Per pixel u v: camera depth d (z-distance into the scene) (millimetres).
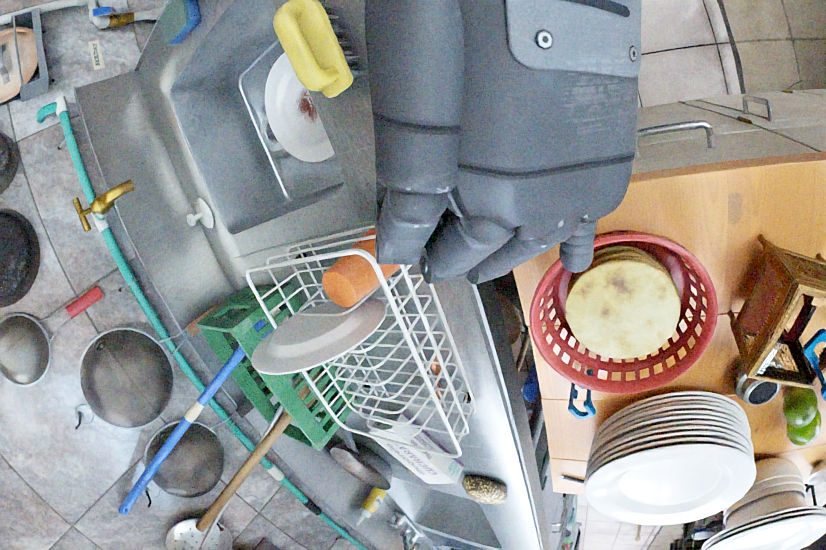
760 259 204
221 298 722
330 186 686
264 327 544
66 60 396
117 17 448
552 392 425
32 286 379
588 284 284
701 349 228
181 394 621
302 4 272
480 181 56
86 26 414
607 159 58
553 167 54
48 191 409
